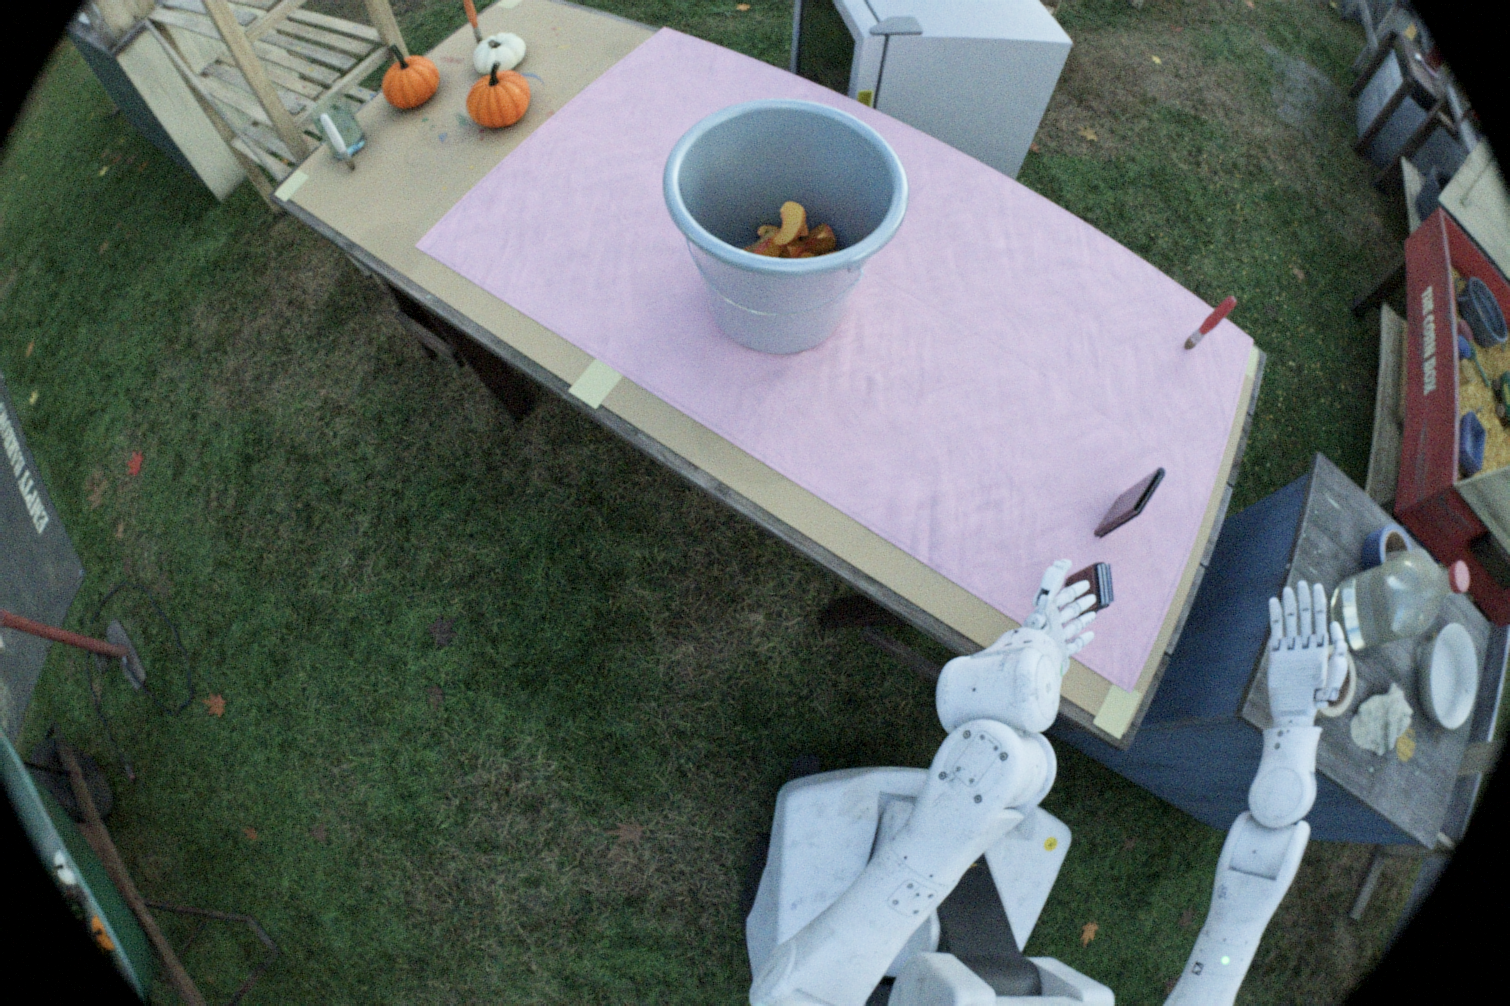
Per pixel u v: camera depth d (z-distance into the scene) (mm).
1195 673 973
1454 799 1225
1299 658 625
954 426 983
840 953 542
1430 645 748
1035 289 1067
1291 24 2775
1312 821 906
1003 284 1068
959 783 544
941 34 1138
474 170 1152
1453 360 1194
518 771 1486
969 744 555
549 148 1165
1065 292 1067
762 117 858
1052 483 955
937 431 980
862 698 1556
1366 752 720
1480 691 1356
